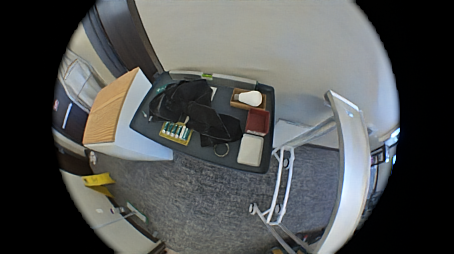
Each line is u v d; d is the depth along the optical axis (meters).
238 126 0.365
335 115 0.220
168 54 0.420
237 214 0.751
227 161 0.316
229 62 0.411
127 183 0.809
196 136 0.355
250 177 0.933
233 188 0.887
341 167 0.146
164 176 0.923
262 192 0.851
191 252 0.445
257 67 0.396
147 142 0.654
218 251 0.487
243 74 0.453
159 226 0.601
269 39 0.271
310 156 0.976
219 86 0.457
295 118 0.633
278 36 0.249
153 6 0.175
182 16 0.239
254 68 0.405
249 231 0.636
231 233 0.634
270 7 0.168
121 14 0.299
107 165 0.862
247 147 0.333
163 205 0.759
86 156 0.739
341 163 0.151
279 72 0.380
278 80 0.419
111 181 0.703
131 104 0.523
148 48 0.371
